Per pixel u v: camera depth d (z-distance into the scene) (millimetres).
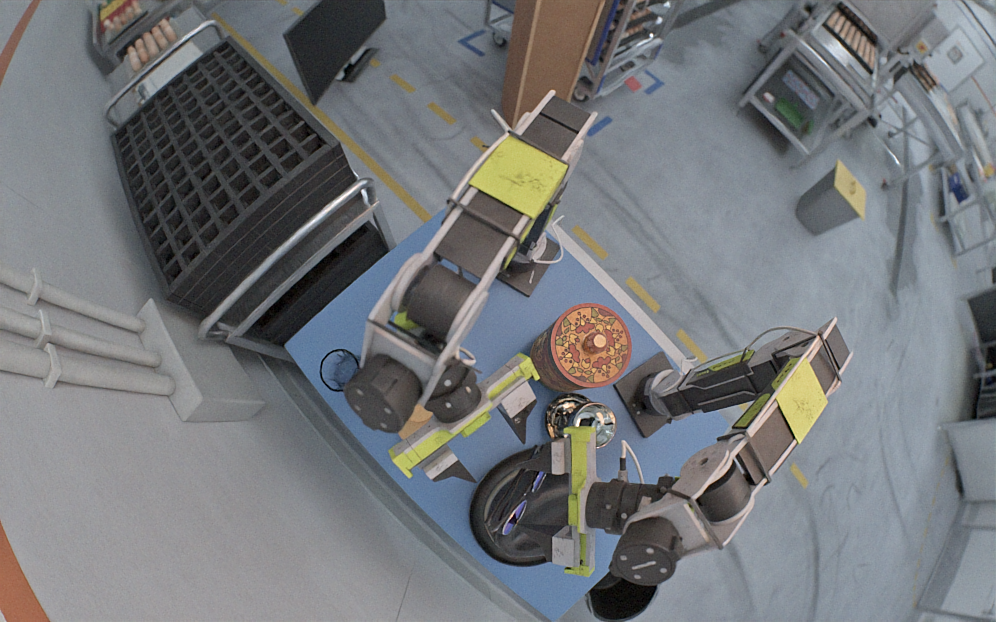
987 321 1893
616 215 1898
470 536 681
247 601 371
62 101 566
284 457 862
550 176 347
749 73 2453
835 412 1759
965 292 2367
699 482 294
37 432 212
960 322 2212
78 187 572
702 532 290
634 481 736
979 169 1862
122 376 426
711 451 329
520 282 804
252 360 1158
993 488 1182
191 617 261
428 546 1156
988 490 1251
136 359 508
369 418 317
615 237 1864
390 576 793
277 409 1057
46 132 447
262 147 706
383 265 800
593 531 391
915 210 2459
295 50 1442
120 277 631
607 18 1400
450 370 359
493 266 317
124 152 681
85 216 567
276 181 731
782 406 324
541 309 810
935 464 1751
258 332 1023
